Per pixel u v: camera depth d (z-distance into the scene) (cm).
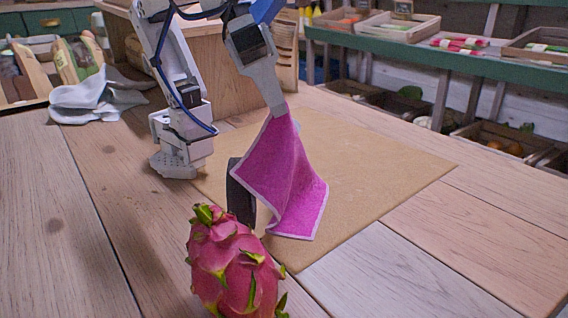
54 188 54.1
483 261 38.9
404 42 193.8
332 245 41.6
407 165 56.8
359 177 54.1
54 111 76.4
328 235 43.1
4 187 54.8
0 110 79.9
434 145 62.5
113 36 116.5
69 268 39.8
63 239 44.0
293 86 88.4
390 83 298.4
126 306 35.2
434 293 35.4
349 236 42.8
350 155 60.2
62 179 56.3
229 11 35.4
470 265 38.4
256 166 39.0
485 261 38.9
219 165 58.6
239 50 34.6
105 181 55.4
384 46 203.3
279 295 35.7
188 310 34.5
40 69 88.8
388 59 292.8
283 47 85.2
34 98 85.2
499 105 228.6
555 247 40.5
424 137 65.4
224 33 37.6
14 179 56.7
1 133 72.4
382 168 56.2
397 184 52.2
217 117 74.9
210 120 52.8
